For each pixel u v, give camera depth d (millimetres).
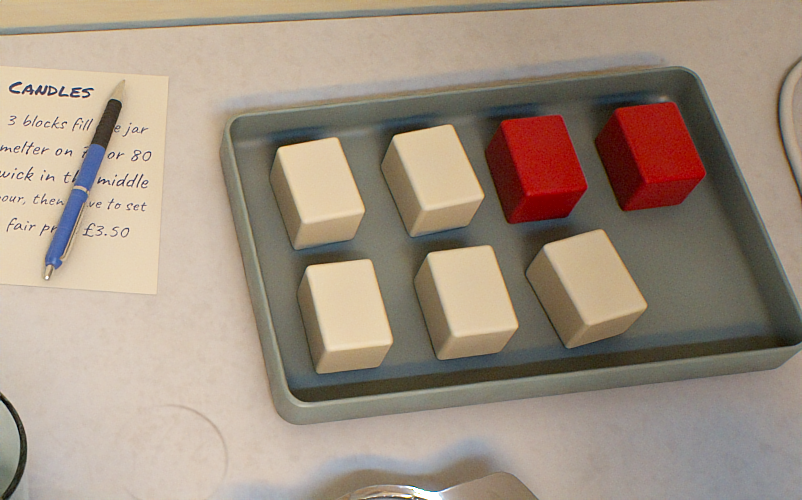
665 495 620
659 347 650
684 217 684
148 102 728
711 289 665
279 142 708
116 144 715
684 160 662
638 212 686
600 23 748
